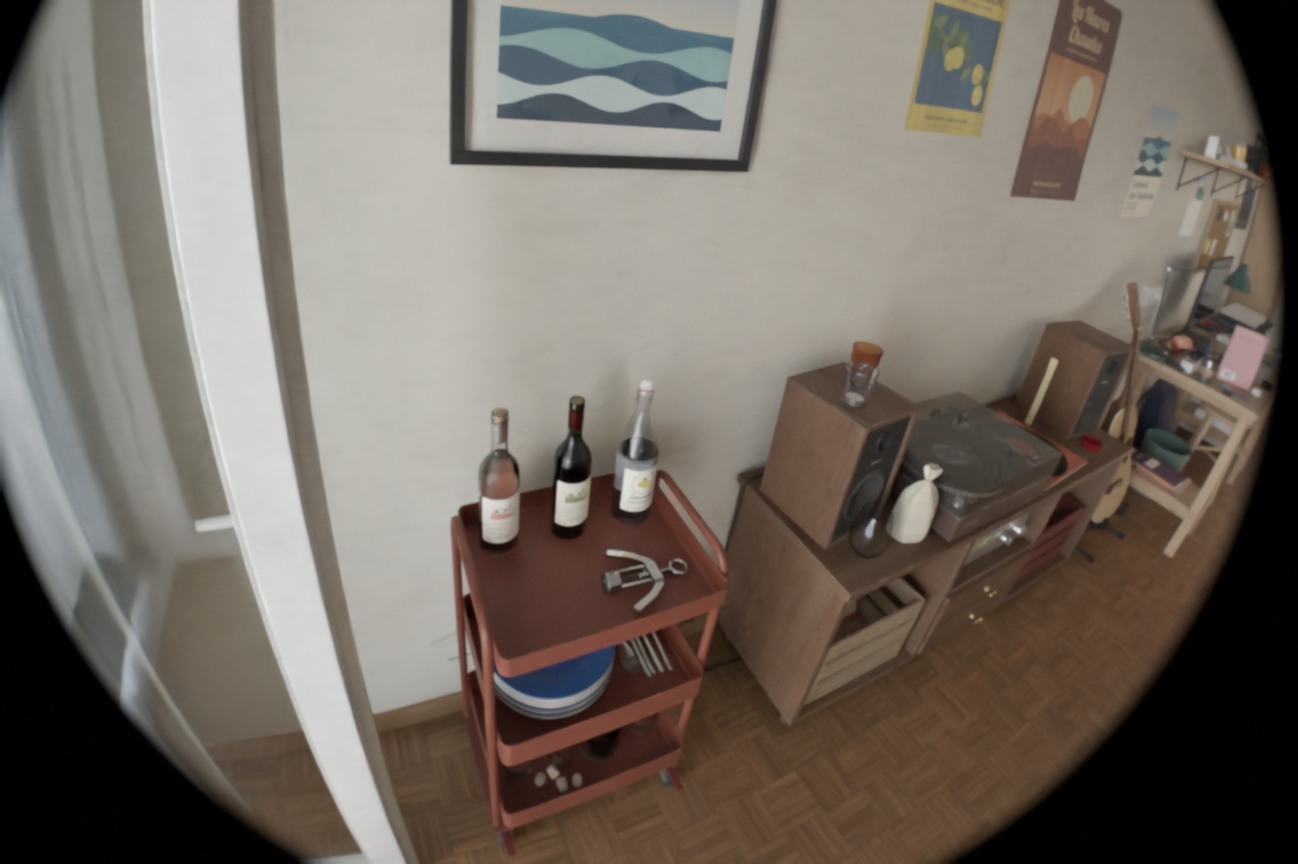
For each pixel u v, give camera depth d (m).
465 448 1.091
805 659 1.265
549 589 0.981
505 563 1.023
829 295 1.363
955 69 1.261
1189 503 2.023
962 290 1.604
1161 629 1.674
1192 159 2.079
